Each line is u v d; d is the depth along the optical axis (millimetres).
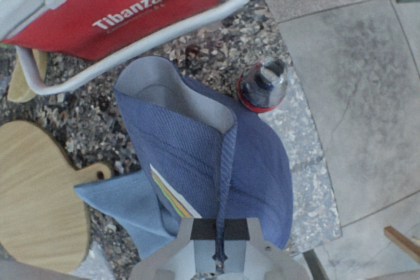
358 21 1057
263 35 312
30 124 359
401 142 1087
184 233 84
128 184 347
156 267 64
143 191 344
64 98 360
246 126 205
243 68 320
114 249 375
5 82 379
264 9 307
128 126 139
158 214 325
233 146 81
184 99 132
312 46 1112
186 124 112
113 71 344
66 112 362
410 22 1007
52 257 383
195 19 204
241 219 93
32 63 238
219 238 85
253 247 75
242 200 131
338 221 322
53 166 358
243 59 319
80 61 351
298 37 1117
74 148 366
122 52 216
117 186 344
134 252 370
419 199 1095
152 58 152
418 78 1035
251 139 195
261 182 160
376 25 1043
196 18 204
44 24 182
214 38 321
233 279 1287
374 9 1033
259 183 157
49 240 378
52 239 377
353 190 1151
